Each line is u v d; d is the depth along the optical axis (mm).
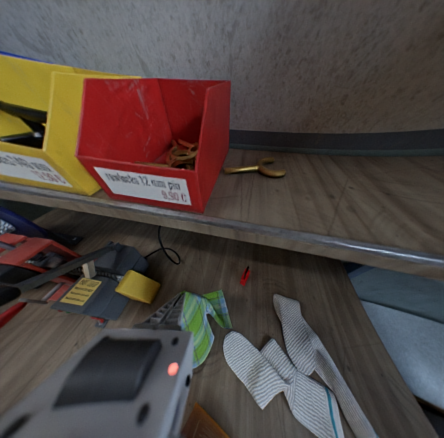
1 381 361
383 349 381
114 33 270
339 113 272
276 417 307
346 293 462
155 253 558
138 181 171
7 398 345
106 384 90
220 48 247
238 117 307
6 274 308
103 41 281
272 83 261
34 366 368
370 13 209
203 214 188
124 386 89
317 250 163
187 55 262
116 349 102
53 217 698
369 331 402
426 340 680
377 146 298
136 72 297
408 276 563
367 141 294
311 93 261
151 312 423
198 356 321
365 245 146
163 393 89
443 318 712
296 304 418
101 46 287
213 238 608
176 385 94
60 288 468
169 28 248
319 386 330
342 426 307
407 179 242
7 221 471
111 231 636
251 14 221
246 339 377
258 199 210
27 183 229
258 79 261
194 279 487
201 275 497
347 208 196
